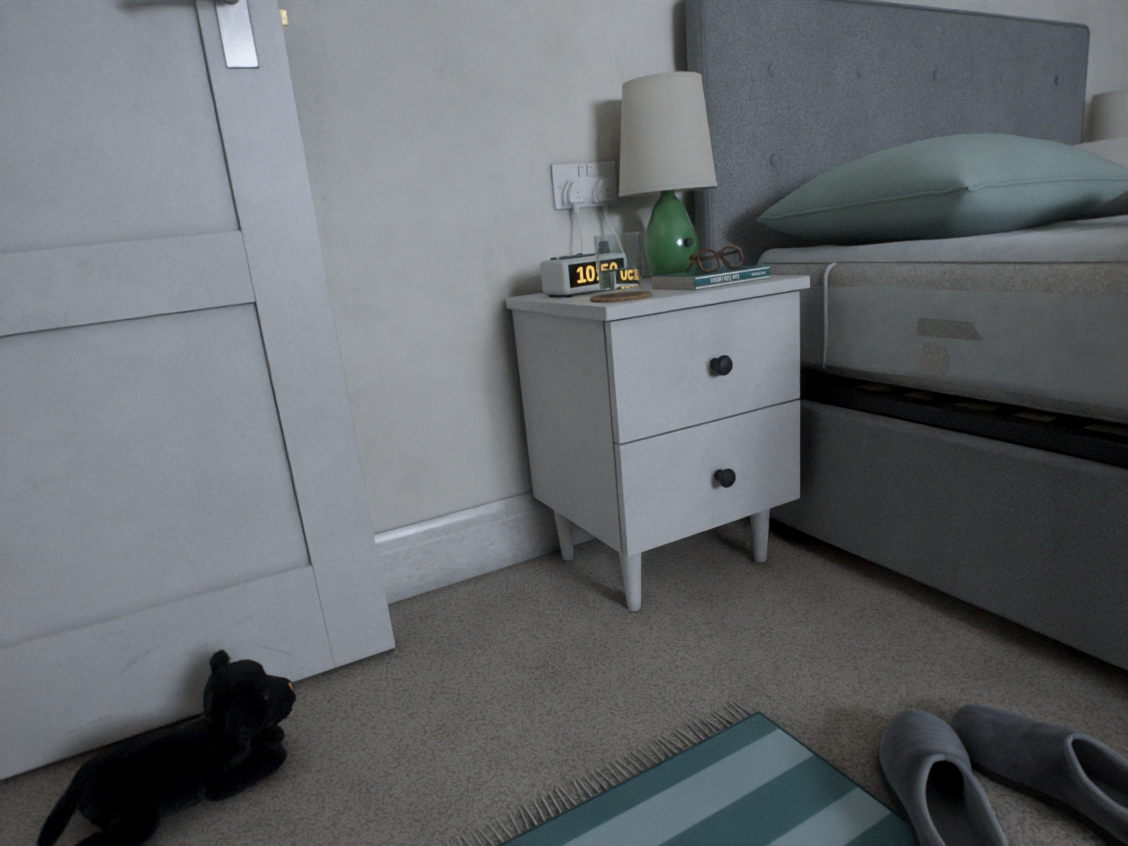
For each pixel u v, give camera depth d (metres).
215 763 0.896
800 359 1.372
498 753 0.951
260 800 0.905
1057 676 0.983
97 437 0.955
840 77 1.543
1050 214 1.253
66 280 0.891
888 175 1.162
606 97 1.400
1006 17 1.775
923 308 1.117
